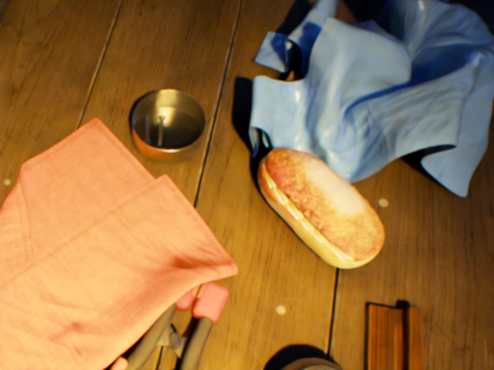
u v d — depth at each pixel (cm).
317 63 46.0
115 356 44.2
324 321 45.7
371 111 45.7
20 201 50.4
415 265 47.0
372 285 46.5
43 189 52.7
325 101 46.1
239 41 58.9
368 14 59.0
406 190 50.0
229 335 45.8
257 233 49.4
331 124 46.9
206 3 61.5
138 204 51.3
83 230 50.5
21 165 54.5
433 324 44.8
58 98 57.6
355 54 44.6
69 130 55.8
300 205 44.3
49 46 60.7
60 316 47.3
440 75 46.8
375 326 44.2
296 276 47.5
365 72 46.6
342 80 45.4
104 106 56.6
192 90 56.6
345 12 59.4
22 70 59.6
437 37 50.7
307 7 60.1
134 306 46.1
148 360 45.4
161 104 55.2
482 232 47.7
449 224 48.3
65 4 63.2
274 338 45.4
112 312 46.8
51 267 49.2
